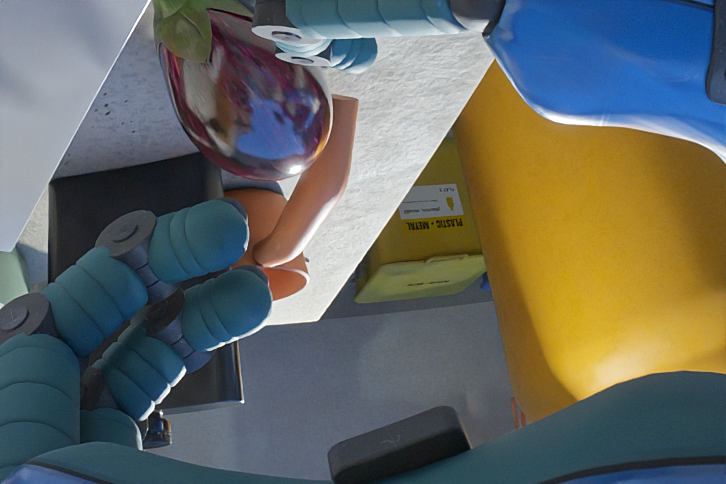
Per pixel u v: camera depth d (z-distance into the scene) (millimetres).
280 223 372
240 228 151
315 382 2309
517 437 60
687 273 956
